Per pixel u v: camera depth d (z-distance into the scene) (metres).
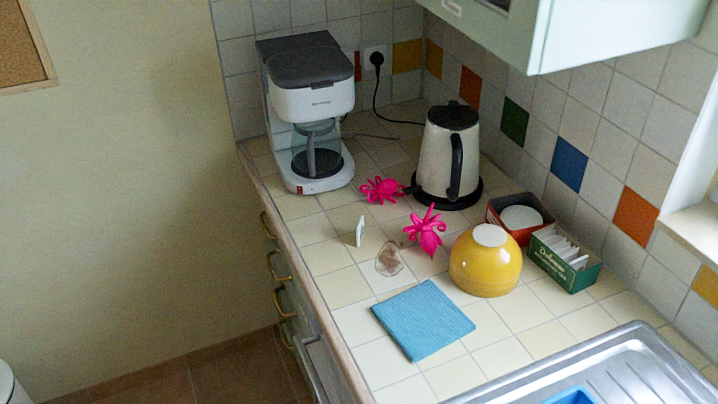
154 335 1.948
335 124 1.391
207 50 1.452
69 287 1.696
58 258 1.625
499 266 1.115
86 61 1.350
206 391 2.029
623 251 1.159
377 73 1.623
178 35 1.401
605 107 1.100
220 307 1.998
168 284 1.843
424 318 1.103
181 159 1.601
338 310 1.137
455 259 1.159
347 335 1.088
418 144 1.603
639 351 1.050
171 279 1.836
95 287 1.734
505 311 1.126
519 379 1.002
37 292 1.662
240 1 1.406
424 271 1.216
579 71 1.139
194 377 2.075
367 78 1.687
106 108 1.433
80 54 1.335
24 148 1.408
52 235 1.576
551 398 0.936
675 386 0.992
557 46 0.774
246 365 2.111
